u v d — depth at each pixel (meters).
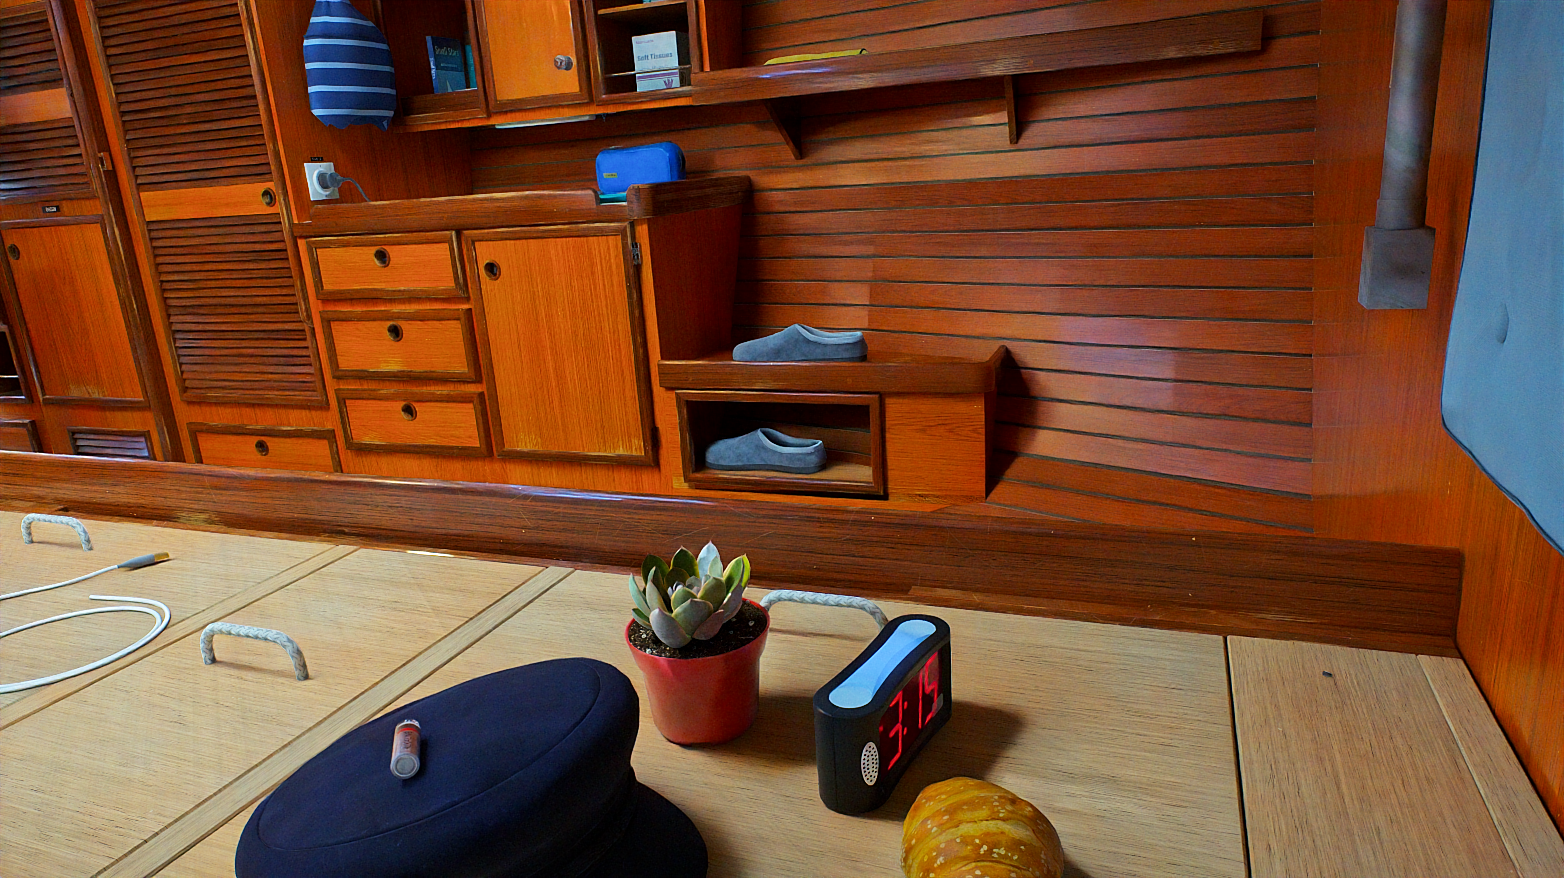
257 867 0.504
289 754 0.715
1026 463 1.818
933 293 2.015
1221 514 1.577
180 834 0.633
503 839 0.476
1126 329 1.754
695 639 0.685
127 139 2.398
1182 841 0.563
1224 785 0.609
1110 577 0.854
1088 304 1.806
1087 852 0.560
